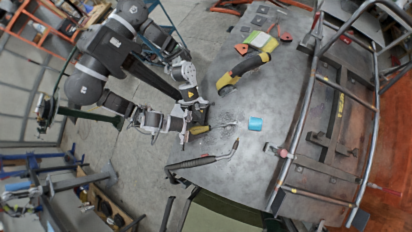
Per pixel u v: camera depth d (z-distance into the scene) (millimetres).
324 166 390
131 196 1236
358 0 1217
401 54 1440
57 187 531
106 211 938
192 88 316
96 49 173
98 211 972
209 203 528
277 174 428
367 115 456
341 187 413
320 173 425
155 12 1725
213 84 481
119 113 308
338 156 433
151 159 1313
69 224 590
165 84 524
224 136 450
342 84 436
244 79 482
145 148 1333
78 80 166
